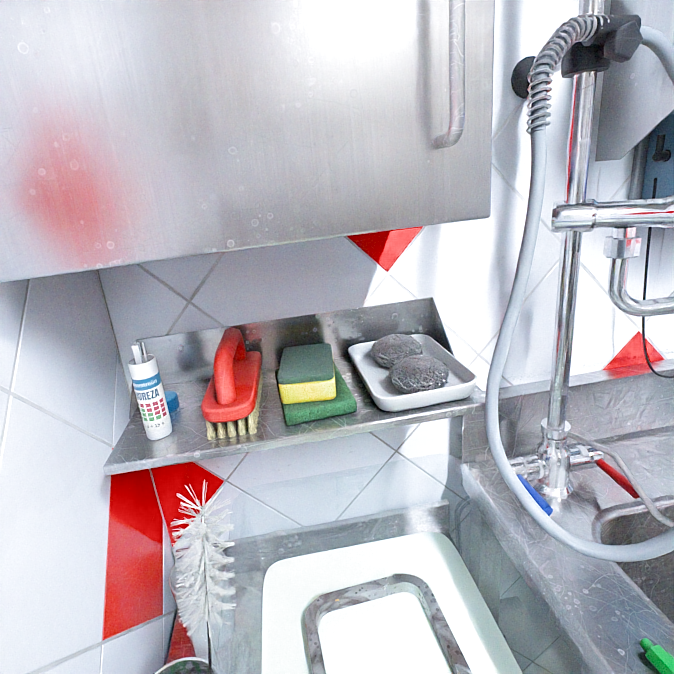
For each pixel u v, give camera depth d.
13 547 0.333
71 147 0.286
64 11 0.264
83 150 0.288
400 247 0.600
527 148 0.581
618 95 0.544
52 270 0.308
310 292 0.603
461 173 0.325
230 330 0.526
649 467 0.632
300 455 0.681
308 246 0.584
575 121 0.465
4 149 0.282
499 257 0.623
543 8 0.531
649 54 0.495
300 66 0.289
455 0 0.257
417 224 0.333
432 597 0.509
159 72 0.280
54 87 0.275
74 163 0.290
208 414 0.446
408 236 0.597
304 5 0.279
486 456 0.685
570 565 0.496
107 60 0.274
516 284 0.434
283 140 0.302
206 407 0.450
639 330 0.693
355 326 0.622
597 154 0.591
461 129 0.282
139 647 0.534
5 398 0.347
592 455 0.600
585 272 0.648
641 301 0.490
